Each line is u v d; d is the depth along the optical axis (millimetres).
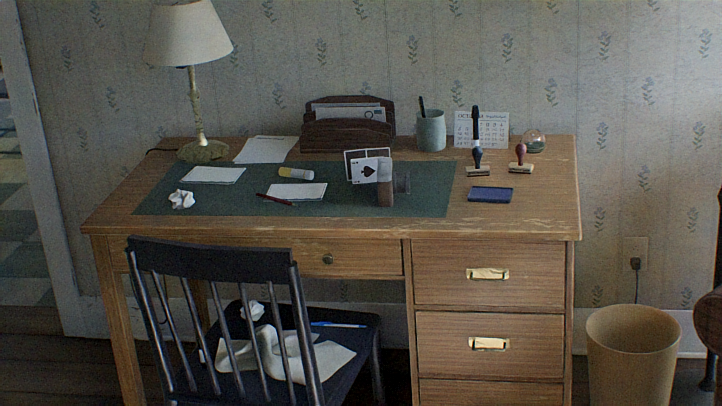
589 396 2898
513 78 2778
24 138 3117
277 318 2060
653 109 2745
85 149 3116
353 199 2480
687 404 2773
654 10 2631
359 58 2832
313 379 2124
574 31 2692
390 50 2806
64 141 3117
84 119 3071
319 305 3204
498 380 2466
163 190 2624
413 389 2518
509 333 2395
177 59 2615
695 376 2878
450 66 2795
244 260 1999
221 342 2454
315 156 2766
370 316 2530
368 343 2439
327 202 2475
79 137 3102
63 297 3357
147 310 2166
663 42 2662
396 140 2832
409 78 2831
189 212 2483
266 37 2854
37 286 3780
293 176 2624
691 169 2799
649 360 2567
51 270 3318
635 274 2969
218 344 2462
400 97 2860
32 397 3105
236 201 2523
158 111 3015
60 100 3058
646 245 2917
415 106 2864
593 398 2734
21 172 4888
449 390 2496
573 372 3013
